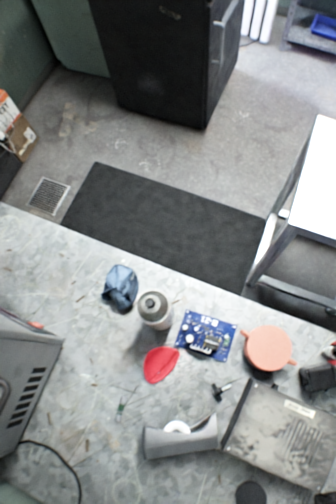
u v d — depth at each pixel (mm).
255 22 2004
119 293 720
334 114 1886
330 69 2008
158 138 1900
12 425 597
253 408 602
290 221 841
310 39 1951
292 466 564
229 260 1632
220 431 652
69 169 1873
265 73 2020
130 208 1759
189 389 684
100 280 775
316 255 1613
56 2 1593
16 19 1679
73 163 1884
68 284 777
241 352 702
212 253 1650
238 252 1641
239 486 604
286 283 1439
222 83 1804
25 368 579
